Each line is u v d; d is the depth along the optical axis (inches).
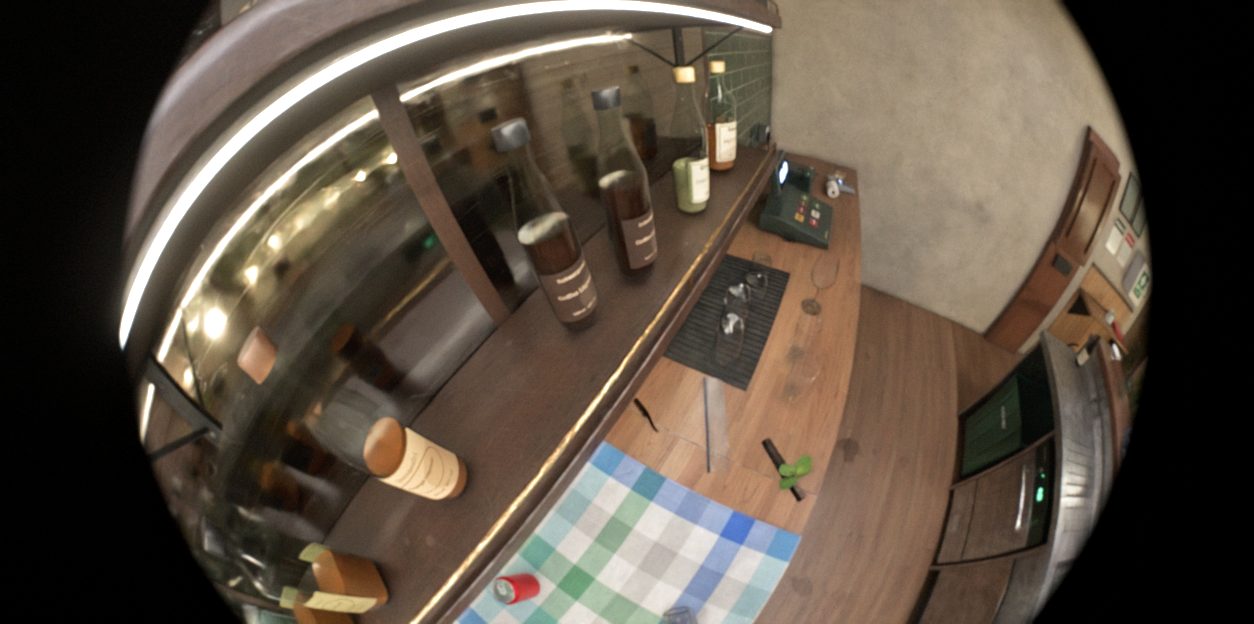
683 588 15.86
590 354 14.93
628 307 16.78
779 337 31.47
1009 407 23.23
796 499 19.43
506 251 16.03
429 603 5.29
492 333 16.84
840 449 48.40
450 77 9.44
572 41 13.76
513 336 16.41
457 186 12.14
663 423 26.97
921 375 53.20
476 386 14.27
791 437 23.61
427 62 7.23
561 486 10.84
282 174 4.90
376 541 7.63
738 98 39.85
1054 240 20.29
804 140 62.23
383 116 7.77
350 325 9.16
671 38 21.10
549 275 12.65
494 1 3.64
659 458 24.60
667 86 23.42
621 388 13.39
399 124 8.53
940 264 55.38
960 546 17.09
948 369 51.11
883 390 54.28
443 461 9.18
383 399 11.15
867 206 62.36
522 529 9.17
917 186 49.44
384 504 9.26
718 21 16.78
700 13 9.88
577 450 11.51
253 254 4.51
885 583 24.12
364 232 8.90
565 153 17.16
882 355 60.50
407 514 9.09
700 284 17.62
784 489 19.78
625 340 15.25
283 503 4.80
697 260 16.73
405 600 5.66
